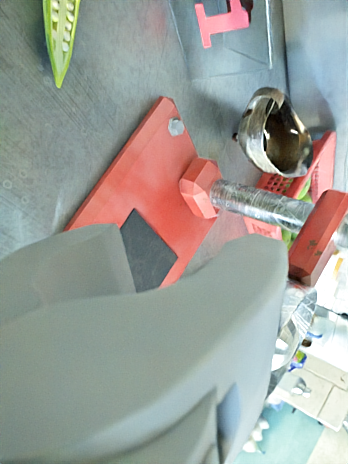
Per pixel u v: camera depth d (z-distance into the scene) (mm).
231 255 99
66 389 55
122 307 74
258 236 126
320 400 1301
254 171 482
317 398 1307
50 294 94
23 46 186
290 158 416
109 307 74
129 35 235
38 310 73
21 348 63
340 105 440
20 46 185
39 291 88
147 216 303
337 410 1268
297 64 419
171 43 267
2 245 223
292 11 364
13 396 54
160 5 245
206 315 71
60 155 230
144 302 75
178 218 344
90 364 60
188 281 83
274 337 108
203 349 63
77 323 69
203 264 473
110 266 129
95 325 69
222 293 78
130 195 275
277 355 228
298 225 273
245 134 359
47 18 181
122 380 56
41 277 89
